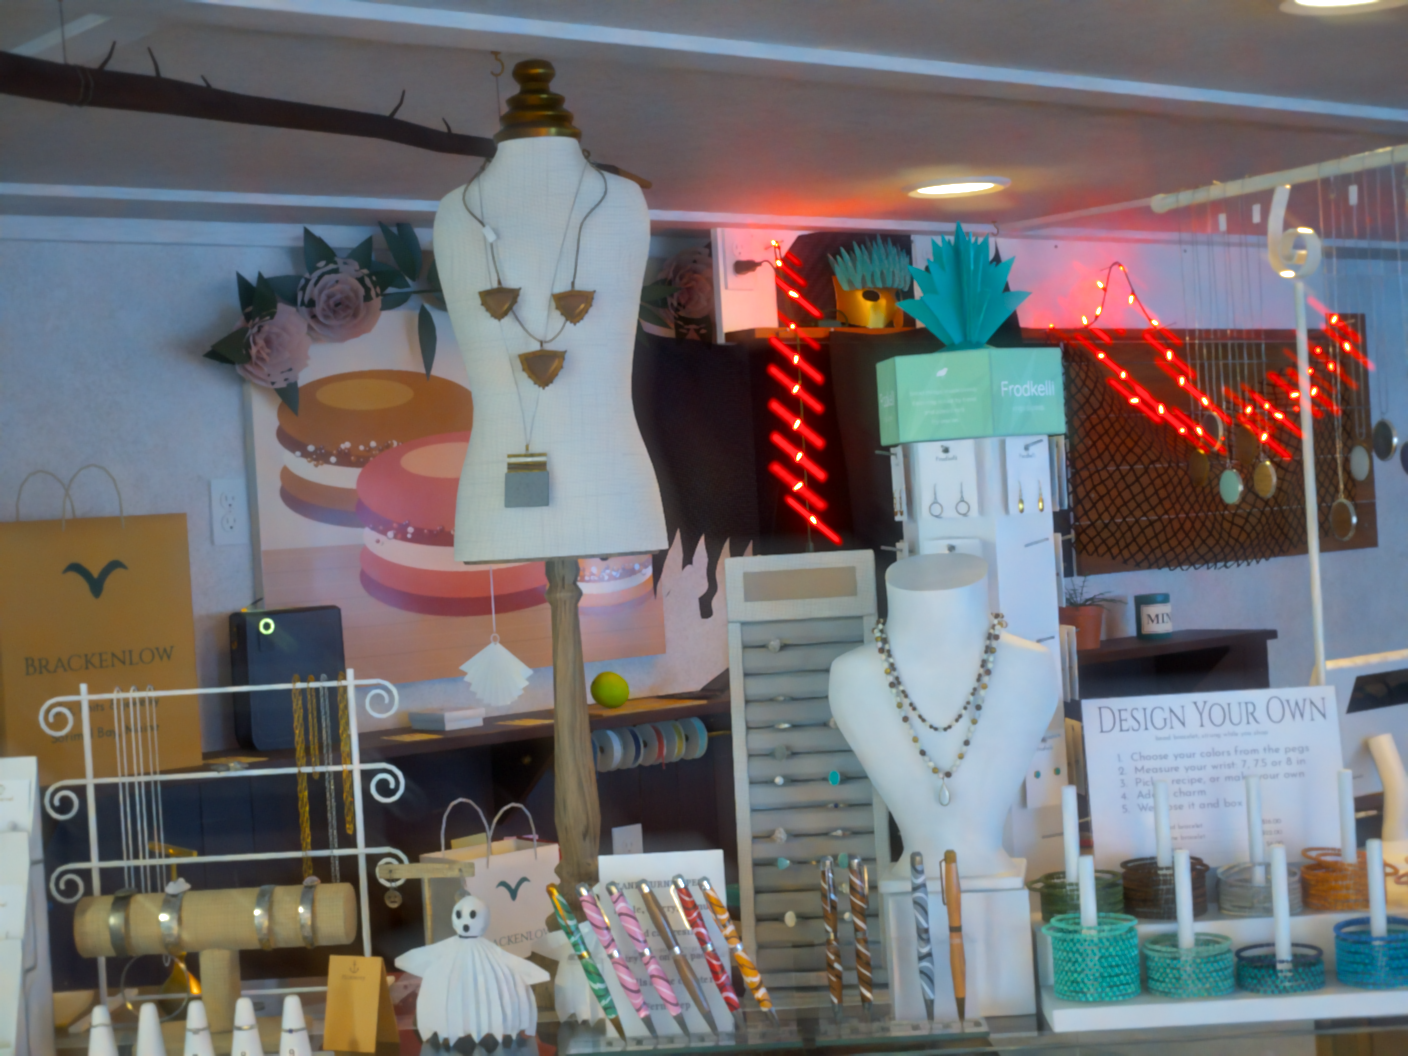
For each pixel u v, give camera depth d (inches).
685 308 179.11
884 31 105.46
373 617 161.59
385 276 158.67
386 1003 74.66
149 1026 72.26
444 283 80.28
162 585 144.21
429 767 165.36
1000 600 79.62
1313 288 215.64
